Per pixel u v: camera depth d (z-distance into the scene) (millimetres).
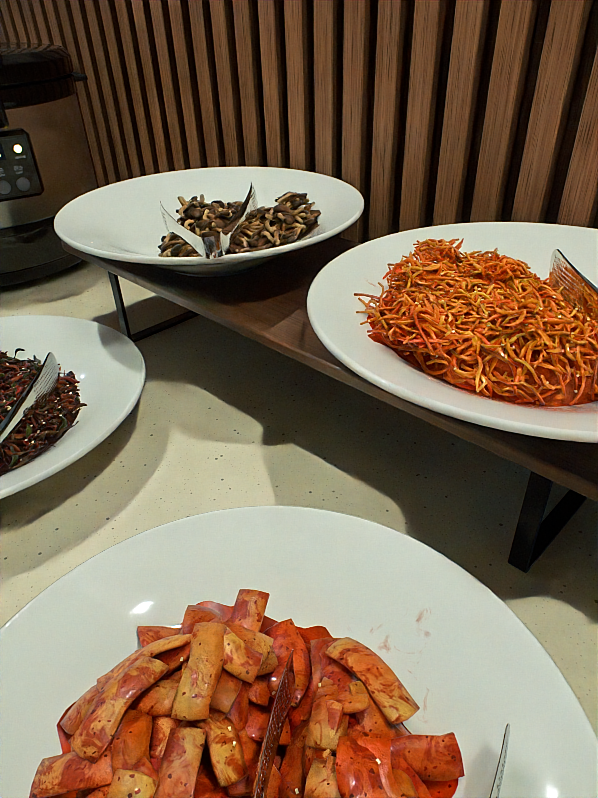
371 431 552
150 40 825
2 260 800
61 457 450
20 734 293
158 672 301
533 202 541
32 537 457
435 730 301
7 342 632
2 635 322
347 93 631
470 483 490
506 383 355
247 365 660
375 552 367
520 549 401
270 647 325
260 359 670
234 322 515
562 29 468
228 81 747
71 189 836
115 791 255
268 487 494
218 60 744
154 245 640
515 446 360
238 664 307
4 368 575
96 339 615
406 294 421
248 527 386
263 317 517
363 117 634
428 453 523
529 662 301
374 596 352
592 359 361
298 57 656
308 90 677
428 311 370
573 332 369
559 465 344
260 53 711
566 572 413
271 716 267
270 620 359
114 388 542
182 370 656
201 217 628
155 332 731
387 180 642
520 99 521
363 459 519
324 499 480
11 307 809
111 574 359
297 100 682
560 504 461
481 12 504
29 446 493
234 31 723
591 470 340
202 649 309
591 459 347
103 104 981
